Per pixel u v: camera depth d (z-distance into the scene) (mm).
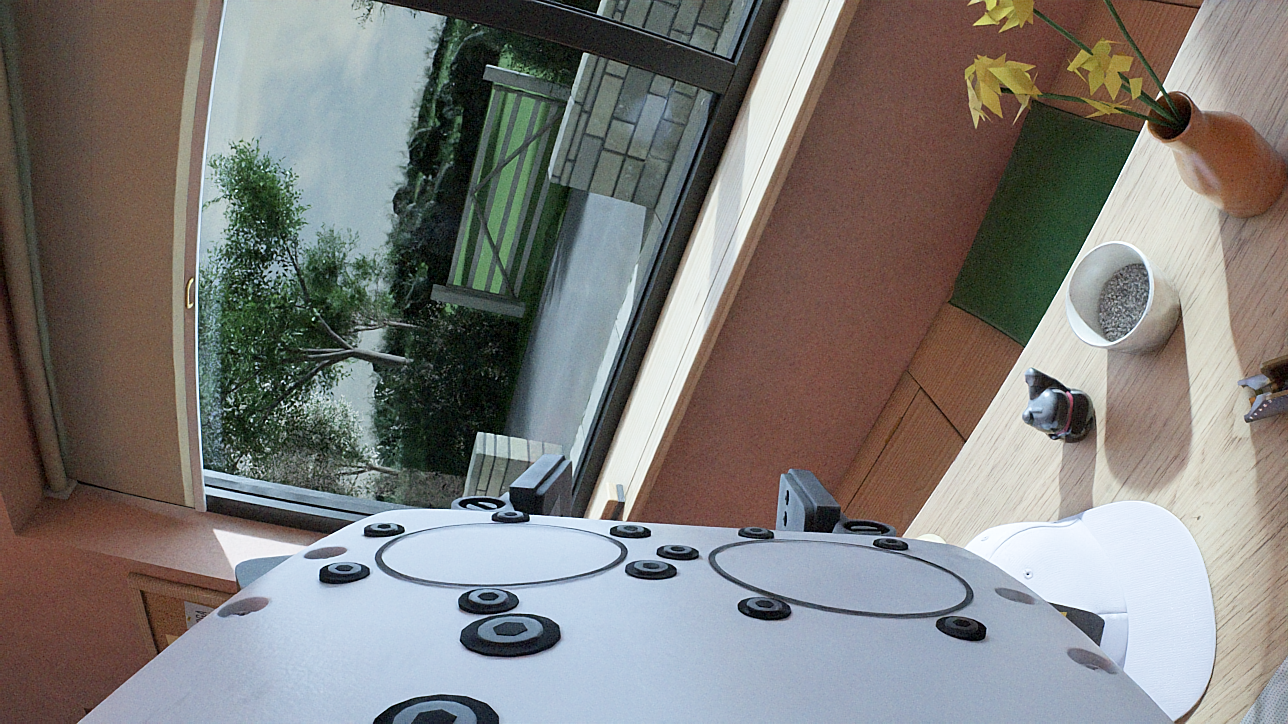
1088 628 98
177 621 1249
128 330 1059
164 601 1210
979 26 914
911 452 1193
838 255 1095
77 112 839
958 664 53
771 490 1360
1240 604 382
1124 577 470
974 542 539
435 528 89
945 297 1182
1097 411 542
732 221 1049
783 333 1158
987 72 331
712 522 1378
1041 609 71
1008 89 342
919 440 1179
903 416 1238
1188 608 415
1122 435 513
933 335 1193
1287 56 393
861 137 988
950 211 1087
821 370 1218
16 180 848
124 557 1148
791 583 72
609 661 50
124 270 999
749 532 95
